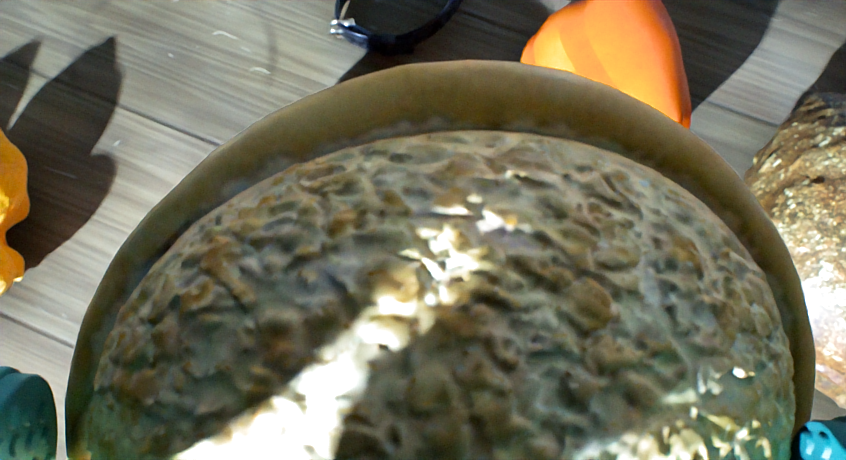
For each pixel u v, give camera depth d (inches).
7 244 17.65
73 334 17.01
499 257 3.79
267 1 19.47
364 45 18.69
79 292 17.29
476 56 18.92
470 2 19.37
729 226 4.52
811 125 15.97
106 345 4.56
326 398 3.71
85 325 4.76
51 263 17.50
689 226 4.21
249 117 18.51
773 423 4.23
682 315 3.96
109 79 18.87
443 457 3.60
